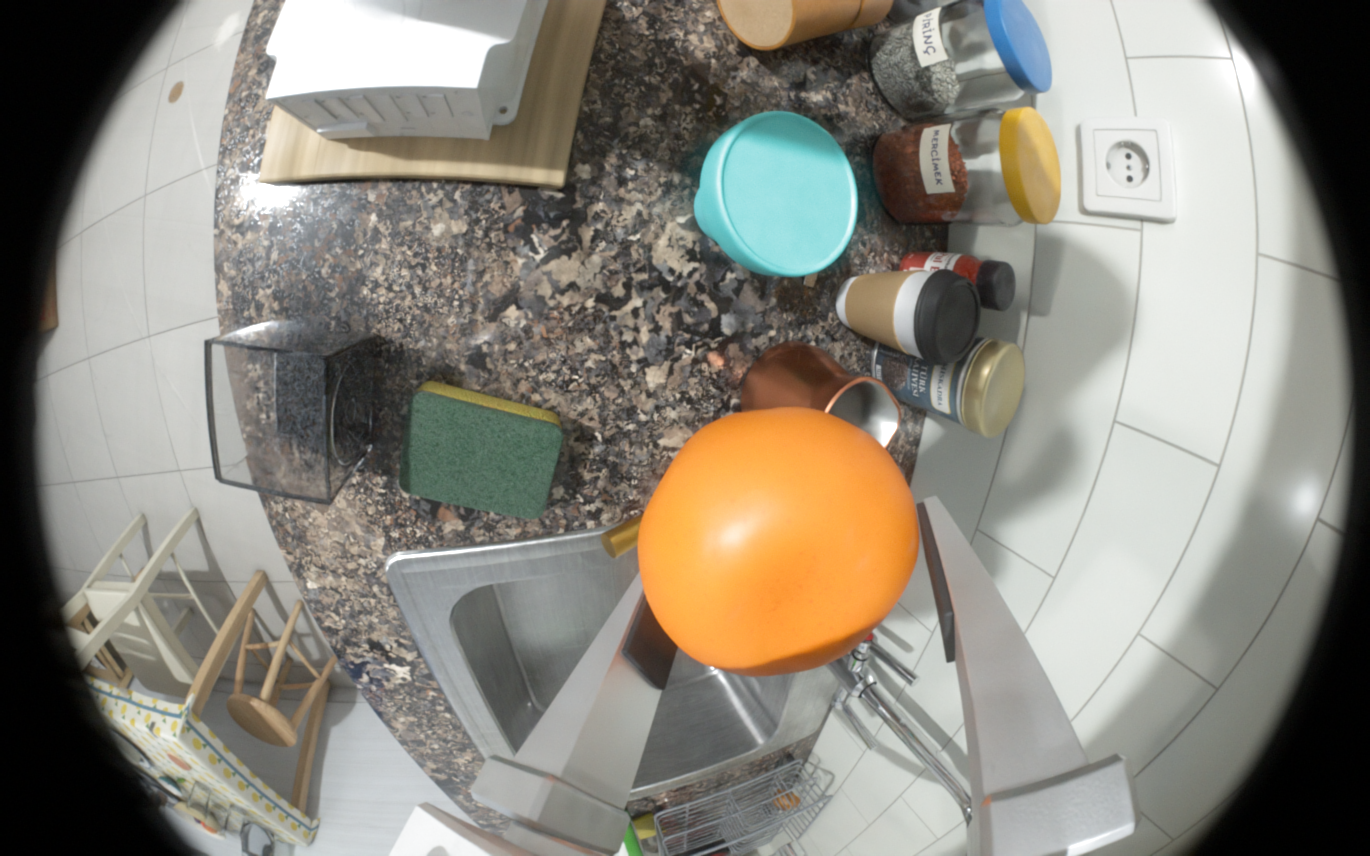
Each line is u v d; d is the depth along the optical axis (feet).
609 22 0.629
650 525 0.279
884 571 0.252
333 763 2.636
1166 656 0.500
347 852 1.710
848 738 1.785
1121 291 0.661
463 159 0.609
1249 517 0.348
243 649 2.412
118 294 1.346
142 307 1.602
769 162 0.602
